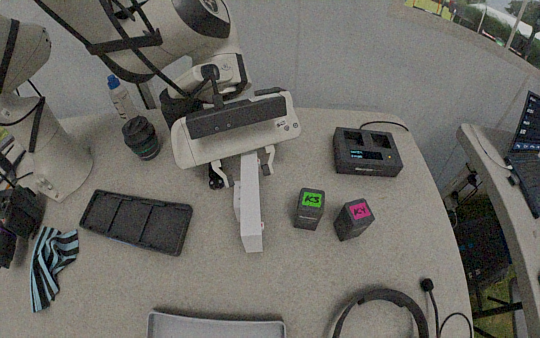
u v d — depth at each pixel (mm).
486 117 631
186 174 422
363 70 563
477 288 470
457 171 929
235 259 314
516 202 347
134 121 403
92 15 164
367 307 258
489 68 468
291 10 446
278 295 277
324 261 311
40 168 304
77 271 263
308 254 320
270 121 323
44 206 342
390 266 298
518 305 261
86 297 236
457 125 687
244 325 243
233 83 287
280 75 595
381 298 260
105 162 441
